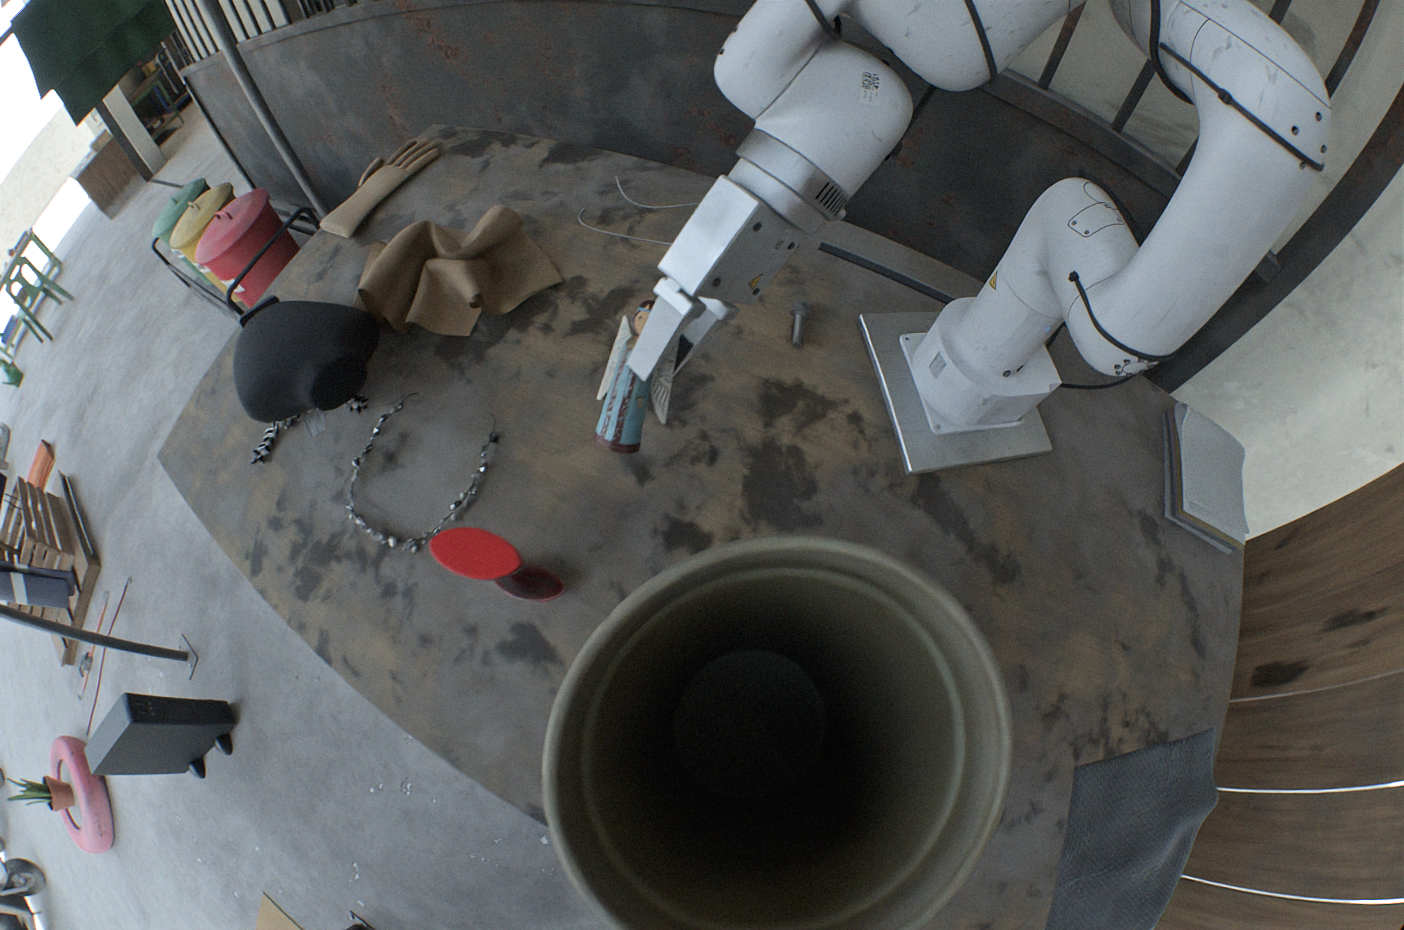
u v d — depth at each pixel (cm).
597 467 49.8
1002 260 37.1
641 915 19.0
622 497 48.6
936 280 60.4
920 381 51.2
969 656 24.0
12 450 136.1
